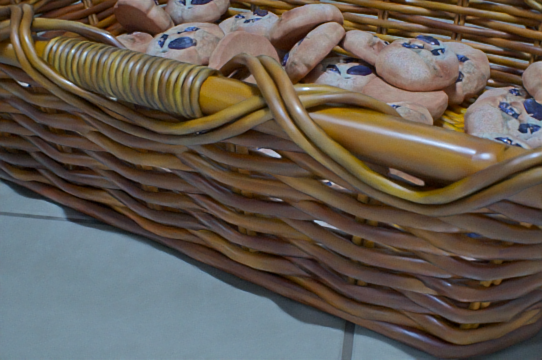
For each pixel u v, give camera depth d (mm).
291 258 304
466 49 477
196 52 433
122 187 341
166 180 314
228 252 322
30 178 400
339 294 297
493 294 250
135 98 273
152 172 319
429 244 244
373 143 220
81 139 338
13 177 409
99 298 321
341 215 260
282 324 304
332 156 223
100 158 338
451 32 512
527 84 418
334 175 244
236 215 299
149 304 317
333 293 298
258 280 320
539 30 472
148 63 267
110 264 345
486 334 269
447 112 470
